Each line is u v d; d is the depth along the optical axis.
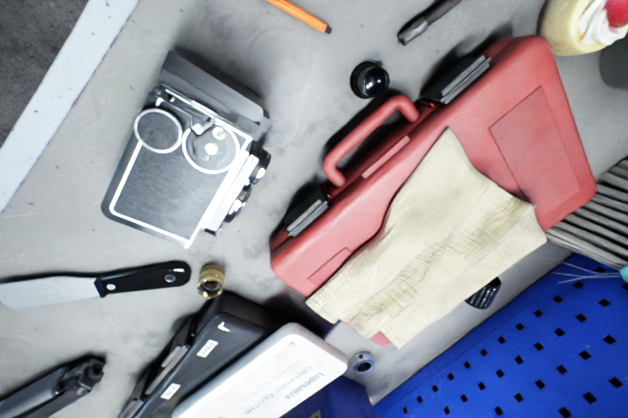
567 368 0.422
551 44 0.306
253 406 0.386
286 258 0.313
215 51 0.263
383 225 0.309
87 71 0.252
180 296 0.381
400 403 0.562
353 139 0.297
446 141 0.279
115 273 0.341
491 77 0.266
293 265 0.318
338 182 0.316
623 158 0.420
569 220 0.425
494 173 0.314
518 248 0.368
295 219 0.307
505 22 0.302
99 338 0.386
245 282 0.391
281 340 0.344
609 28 0.276
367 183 0.292
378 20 0.278
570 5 0.277
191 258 0.358
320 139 0.320
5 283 0.316
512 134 0.294
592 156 0.407
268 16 0.259
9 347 0.365
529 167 0.318
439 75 0.313
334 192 0.322
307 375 0.377
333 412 0.441
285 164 0.326
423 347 0.542
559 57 0.331
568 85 0.349
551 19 0.293
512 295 0.521
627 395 0.372
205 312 0.384
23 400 0.368
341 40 0.279
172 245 0.344
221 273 0.362
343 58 0.287
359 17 0.273
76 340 0.380
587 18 0.273
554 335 0.453
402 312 0.381
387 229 0.302
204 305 0.395
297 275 0.325
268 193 0.338
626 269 0.355
